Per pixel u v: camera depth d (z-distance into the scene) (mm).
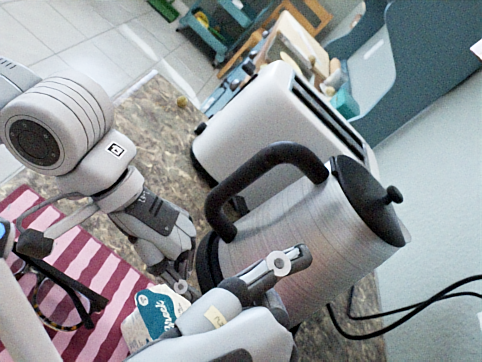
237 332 144
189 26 3578
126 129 603
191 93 2859
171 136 673
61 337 364
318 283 462
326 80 1915
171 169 621
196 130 663
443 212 871
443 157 1005
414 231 902
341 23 3361
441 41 1128
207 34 3257
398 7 1106
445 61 1151
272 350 147
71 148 271
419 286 783
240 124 607
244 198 657
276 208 488
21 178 434
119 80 2346
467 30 1104
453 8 1084
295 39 1994
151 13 3192
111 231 473
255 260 482
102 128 302
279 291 474
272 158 441
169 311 394
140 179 321
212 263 526
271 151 441
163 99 725
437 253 805
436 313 711
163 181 591
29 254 267
